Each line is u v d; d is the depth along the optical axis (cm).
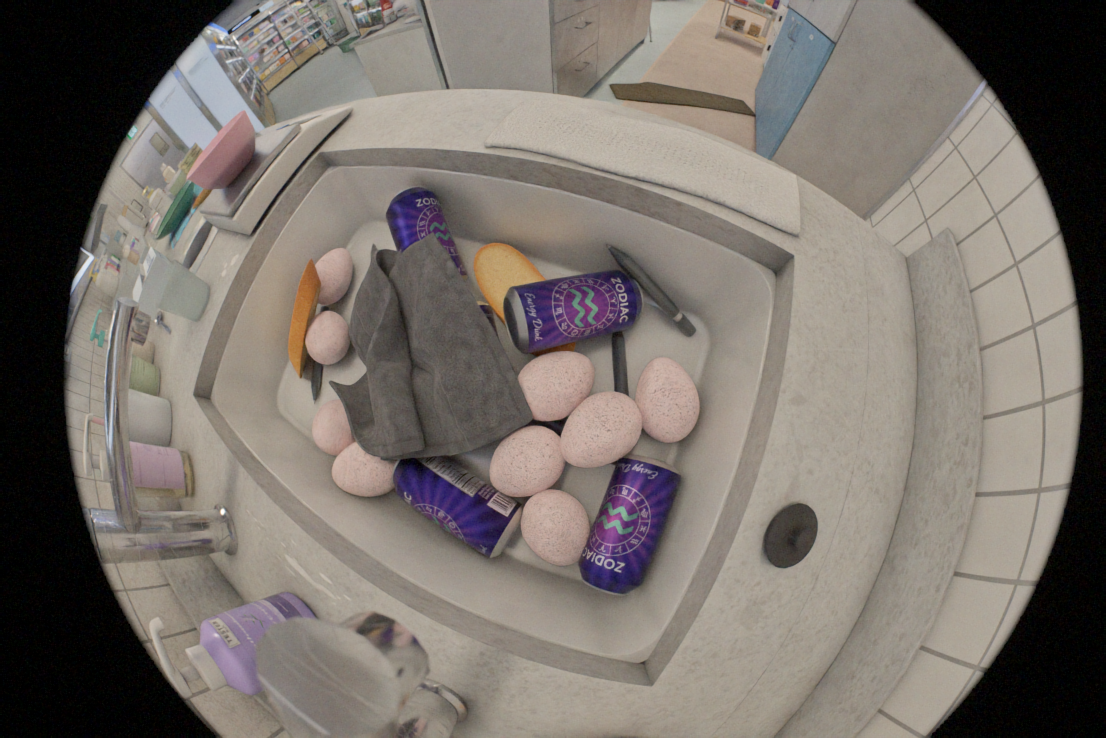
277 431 27.0
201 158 12.4
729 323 29.5
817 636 13.9
